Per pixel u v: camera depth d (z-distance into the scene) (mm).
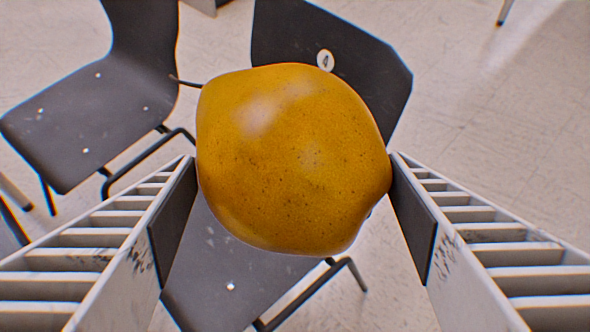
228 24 2117
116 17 1095
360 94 673
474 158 1464
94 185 1456
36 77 1896
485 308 68
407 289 1160
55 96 1098
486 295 67
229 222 120
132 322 81
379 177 113
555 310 63
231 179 111
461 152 1485
